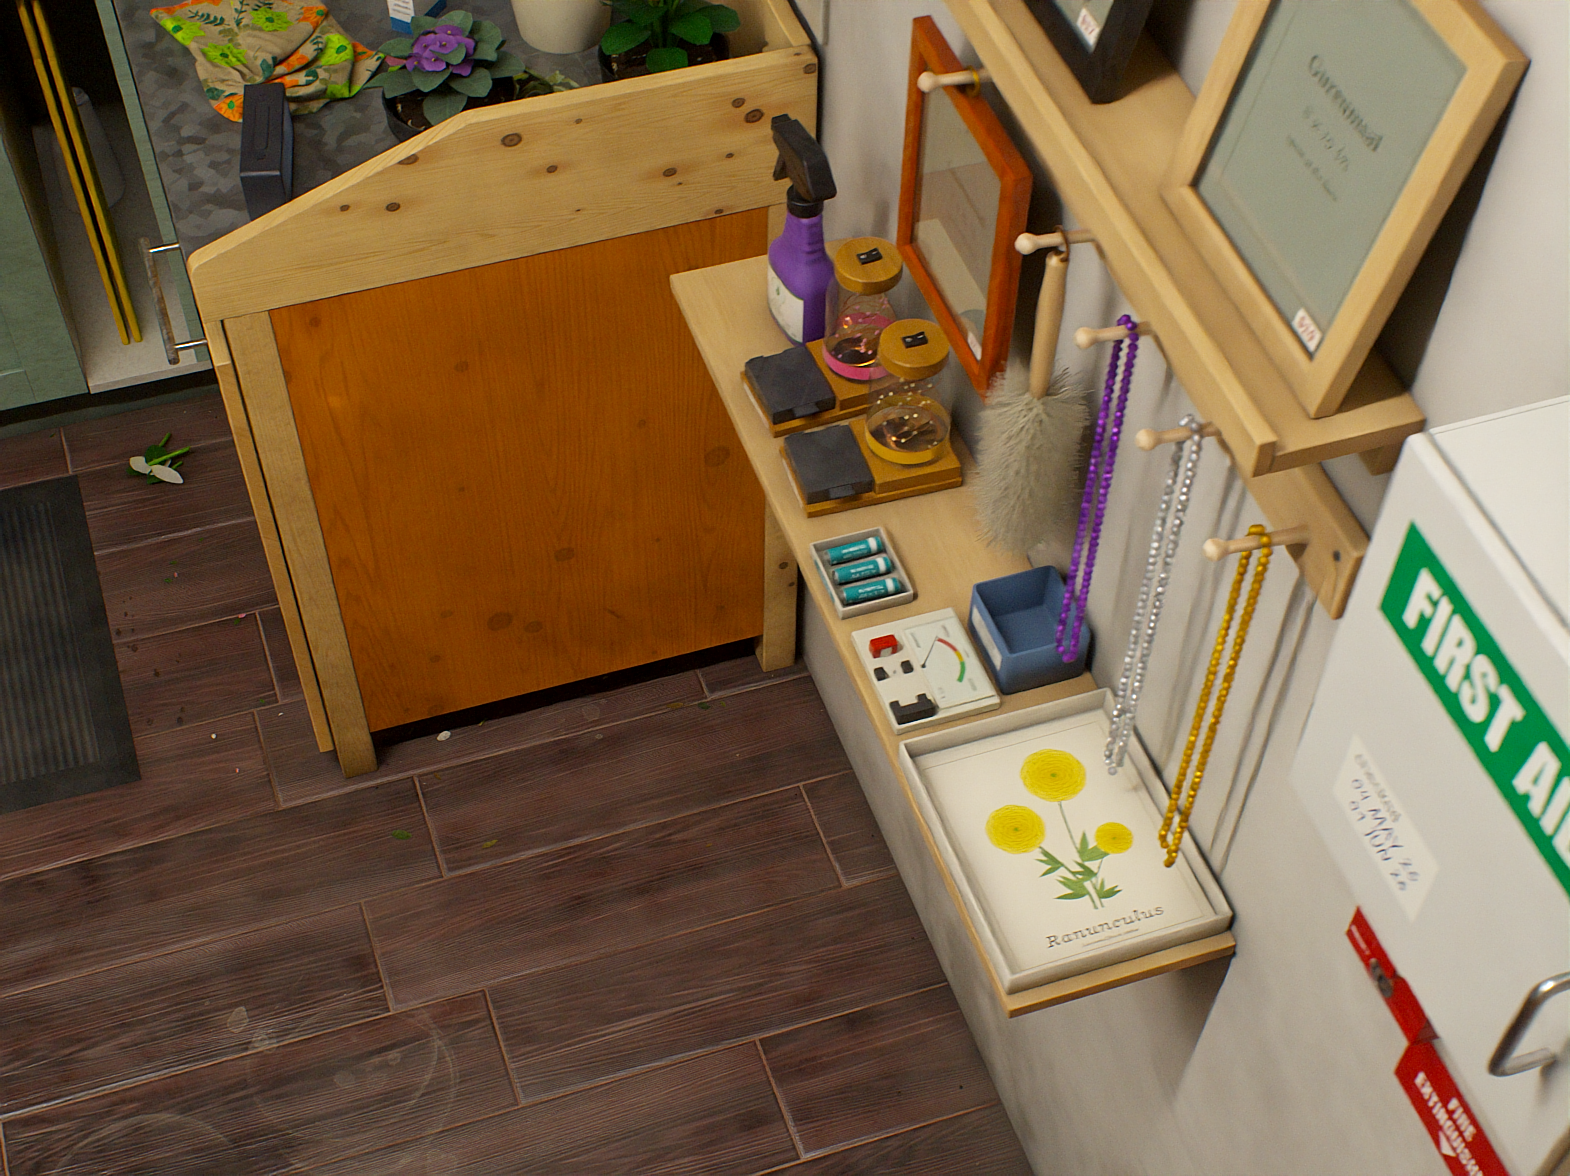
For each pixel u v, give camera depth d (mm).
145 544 3169
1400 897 1214
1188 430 1488
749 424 2138
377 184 2173
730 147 2282
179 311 3280
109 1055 2673
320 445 2430
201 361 3216
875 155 2165
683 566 2803
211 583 3124
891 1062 2684
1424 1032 1452
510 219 2262
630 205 2300
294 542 2536
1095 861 1831
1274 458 1276
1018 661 1904
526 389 2465
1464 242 1210
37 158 3469
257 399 2345
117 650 3049
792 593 2920
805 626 2998
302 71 2403
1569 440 1076
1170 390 1637
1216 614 1664
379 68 2445
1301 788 1302
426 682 2819
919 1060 2687
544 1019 2712
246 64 2438
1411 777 1166
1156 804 1870
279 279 2227
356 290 2270
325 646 2698
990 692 1926
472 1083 2658
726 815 2899
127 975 2740
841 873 2849
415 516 2569
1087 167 1404
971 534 2057
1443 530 1067
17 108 3299
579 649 2868
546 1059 2679
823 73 2258
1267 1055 1799
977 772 1884
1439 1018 1208
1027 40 1505
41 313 3055
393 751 2953
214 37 2458
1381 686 1171
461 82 2195
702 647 2952
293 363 2323
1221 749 1723
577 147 2217
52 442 3284
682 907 2813
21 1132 2610
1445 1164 1535
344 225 2199
